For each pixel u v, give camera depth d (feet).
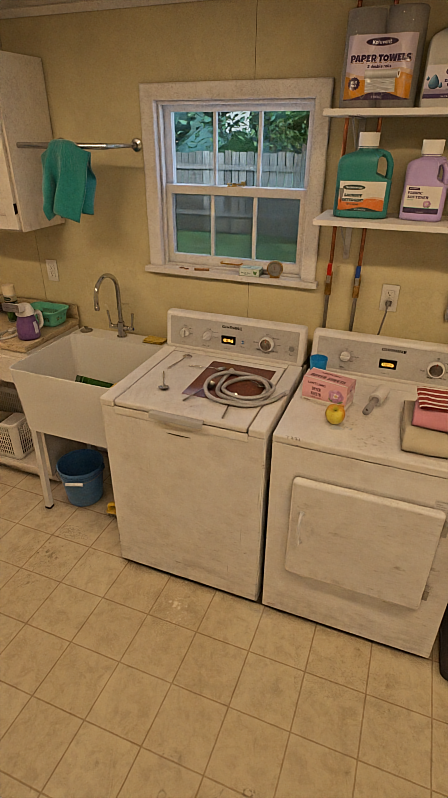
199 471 6.160
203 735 5.458
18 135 6.914
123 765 5.196
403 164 5.996
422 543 5.245
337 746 5.365
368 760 5.246
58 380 7.005
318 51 5.794
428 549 5.251
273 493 5.872
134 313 8.484
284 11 5.740
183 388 6.414
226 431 5.699
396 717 5.633
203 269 7.538
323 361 6.434
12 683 5.964
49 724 5.553
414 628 6.020
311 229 6.699
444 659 6.243
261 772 5.144
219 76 6.307
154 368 6.954
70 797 4.945
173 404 6.036
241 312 7.717
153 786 5.031
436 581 5.568
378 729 5.519
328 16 5.608
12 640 6.468
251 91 6.205
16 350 7.859
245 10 5.878
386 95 5.243
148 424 6.117
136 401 6.100
